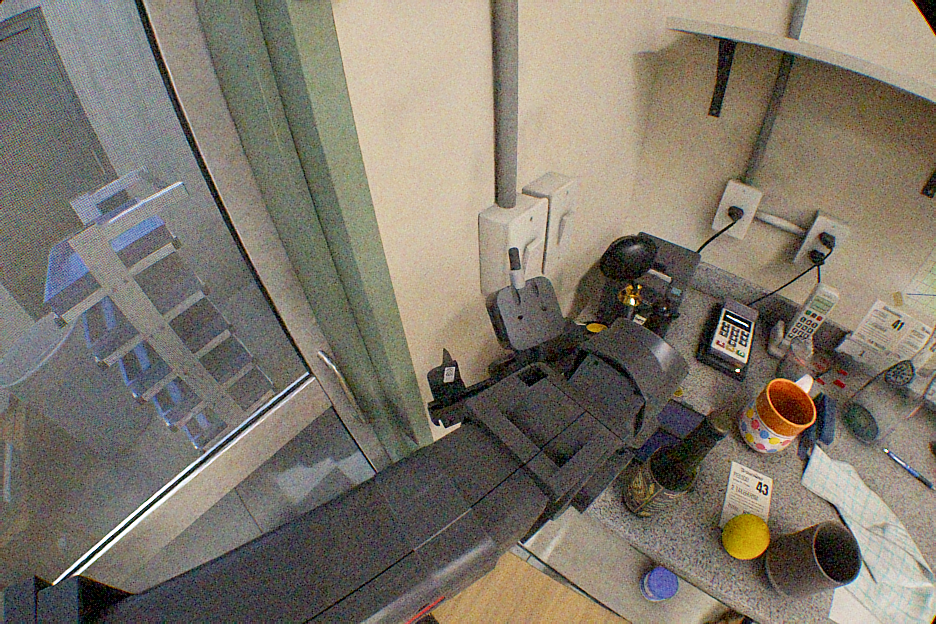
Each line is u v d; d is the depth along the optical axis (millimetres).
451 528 112
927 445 382
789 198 553
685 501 429
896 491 351
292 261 342
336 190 220
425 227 308
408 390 401
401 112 232
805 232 547
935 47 225
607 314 670
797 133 477
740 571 347
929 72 253
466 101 273
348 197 229
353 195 232
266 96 188
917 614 214
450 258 358
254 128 222
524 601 382
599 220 688
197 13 180
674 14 500
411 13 194
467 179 322
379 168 242
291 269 357
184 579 85
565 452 146
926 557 265
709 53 505
